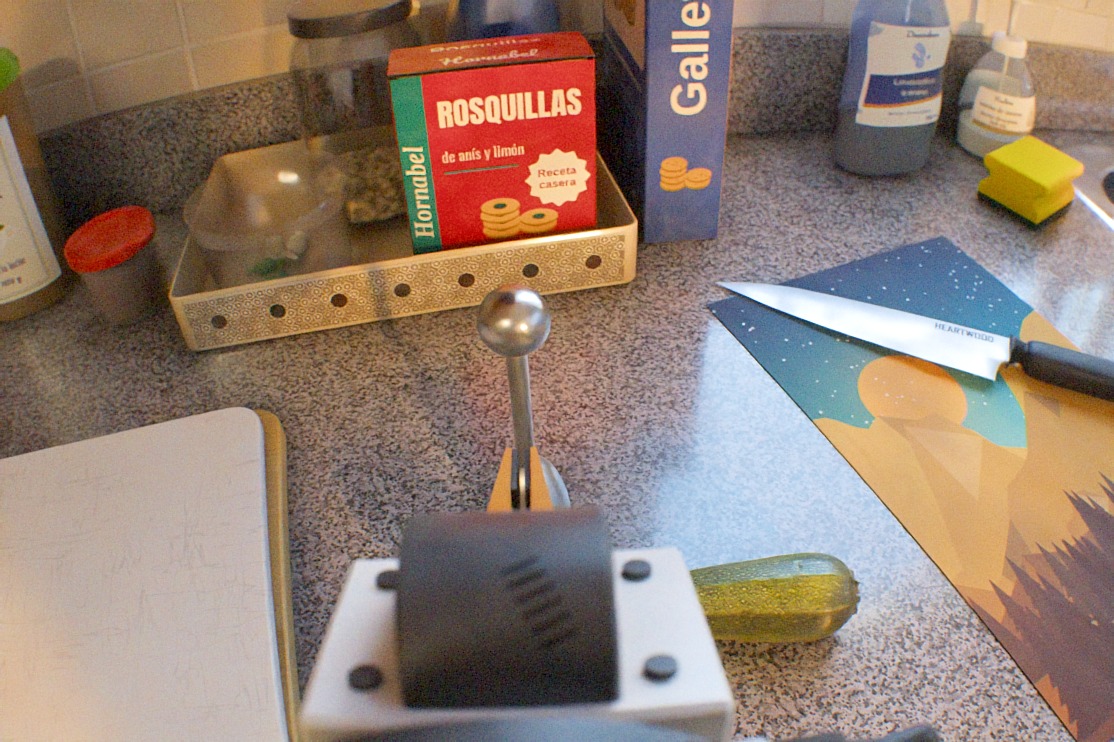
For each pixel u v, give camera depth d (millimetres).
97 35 534
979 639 314
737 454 410
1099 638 303
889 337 467
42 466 378
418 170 455
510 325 296
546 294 516
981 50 672
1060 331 479
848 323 479
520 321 296
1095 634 305
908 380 446
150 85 577
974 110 651
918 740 131
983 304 501
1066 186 600
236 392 455
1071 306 500
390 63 429
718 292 516
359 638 135
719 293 515
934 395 435
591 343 480
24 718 262
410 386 456
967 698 293
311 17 476
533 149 458
